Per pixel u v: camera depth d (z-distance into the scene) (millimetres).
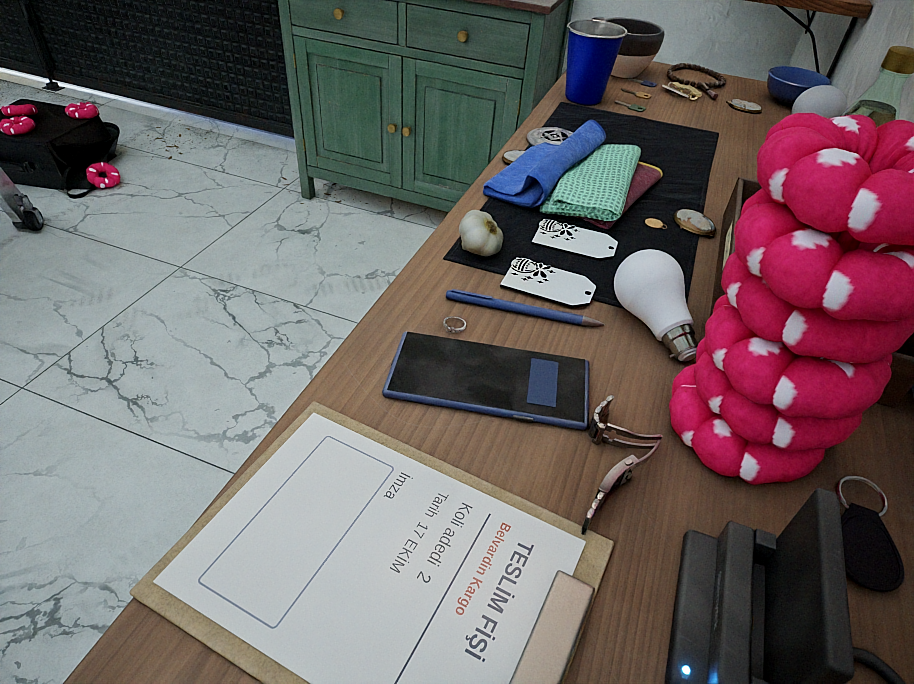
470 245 592
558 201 662
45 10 2775
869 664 336
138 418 1526
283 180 2467
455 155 2015
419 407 464
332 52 1950
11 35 2949
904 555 394
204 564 357
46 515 1316
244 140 2715
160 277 1952
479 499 400
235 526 376
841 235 356
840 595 281
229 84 2654
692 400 438
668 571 376
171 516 1332
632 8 1884
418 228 2259
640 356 521
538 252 628
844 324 336
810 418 384
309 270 2026
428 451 433
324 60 1985
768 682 299
